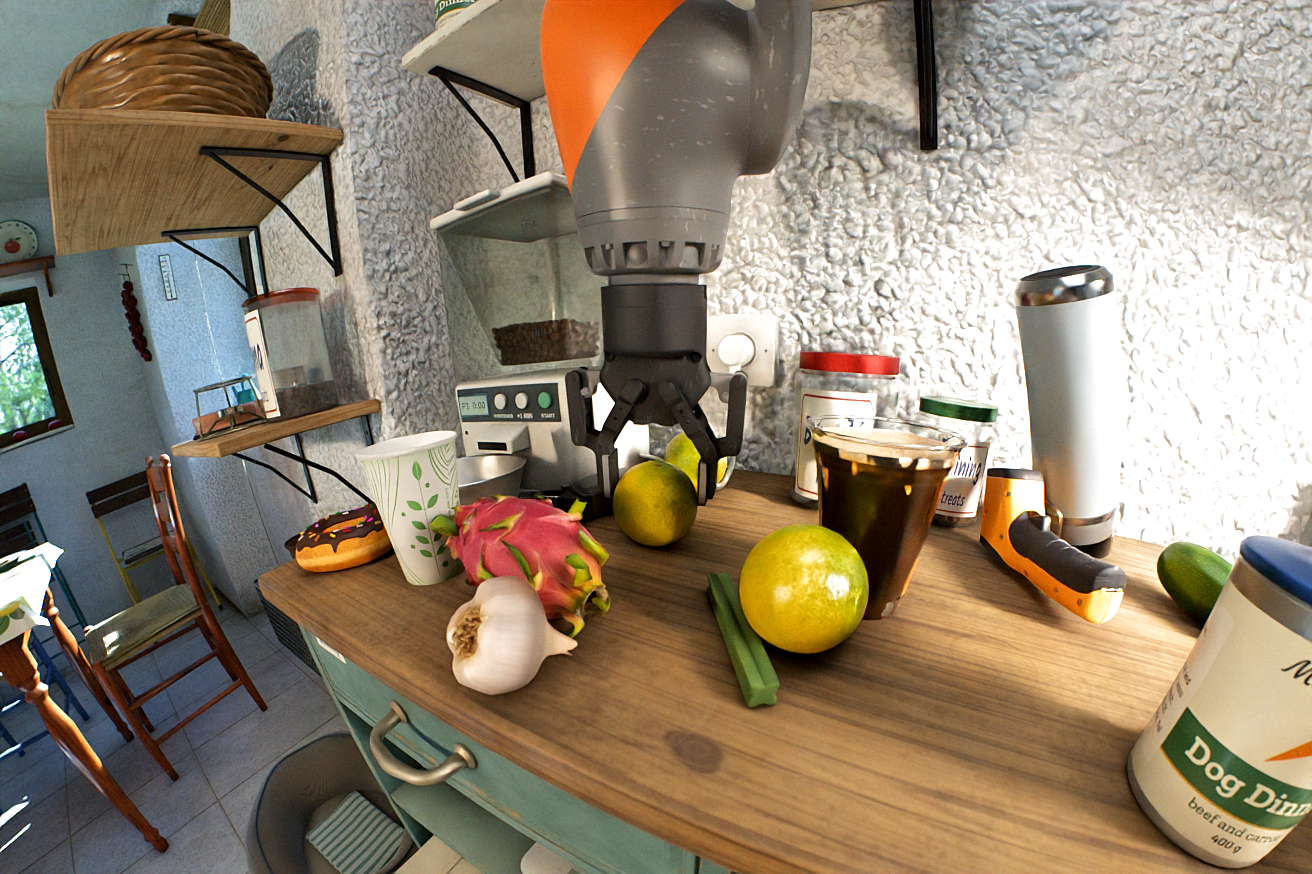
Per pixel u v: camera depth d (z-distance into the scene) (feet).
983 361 1.320
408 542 1.091
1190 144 0.621
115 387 5.227
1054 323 0.807
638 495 1.160
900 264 1.323
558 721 0.721
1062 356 0.835
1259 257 0.638
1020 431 1.348
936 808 0.518
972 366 1.349
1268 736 0.268
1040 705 0.642
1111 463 0.902
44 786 3.084
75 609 5.030
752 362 1.689
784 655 0.835
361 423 2.096
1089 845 0.415
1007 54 0.788
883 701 0.705
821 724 0.677
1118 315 0.998
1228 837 0.306
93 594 5.536
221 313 5.017
